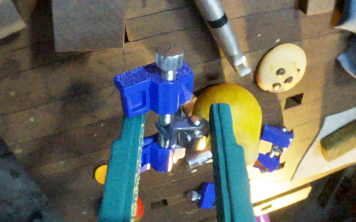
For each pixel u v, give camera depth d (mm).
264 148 451
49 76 274
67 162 357
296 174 539
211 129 183
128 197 137
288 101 412
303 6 287
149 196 453
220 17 245
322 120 447
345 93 418
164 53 152
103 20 188
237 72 285
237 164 153
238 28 296
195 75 321
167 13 265
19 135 310
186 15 271
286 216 3145
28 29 238
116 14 188
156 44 284
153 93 166
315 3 281
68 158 353
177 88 165
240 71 284
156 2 255
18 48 247
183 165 422
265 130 403
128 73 163
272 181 532
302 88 383
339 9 311
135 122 172
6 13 196
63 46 192
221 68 324
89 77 288
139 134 165
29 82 272
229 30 256
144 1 252
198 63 313
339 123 466
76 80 286
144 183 427
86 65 278
